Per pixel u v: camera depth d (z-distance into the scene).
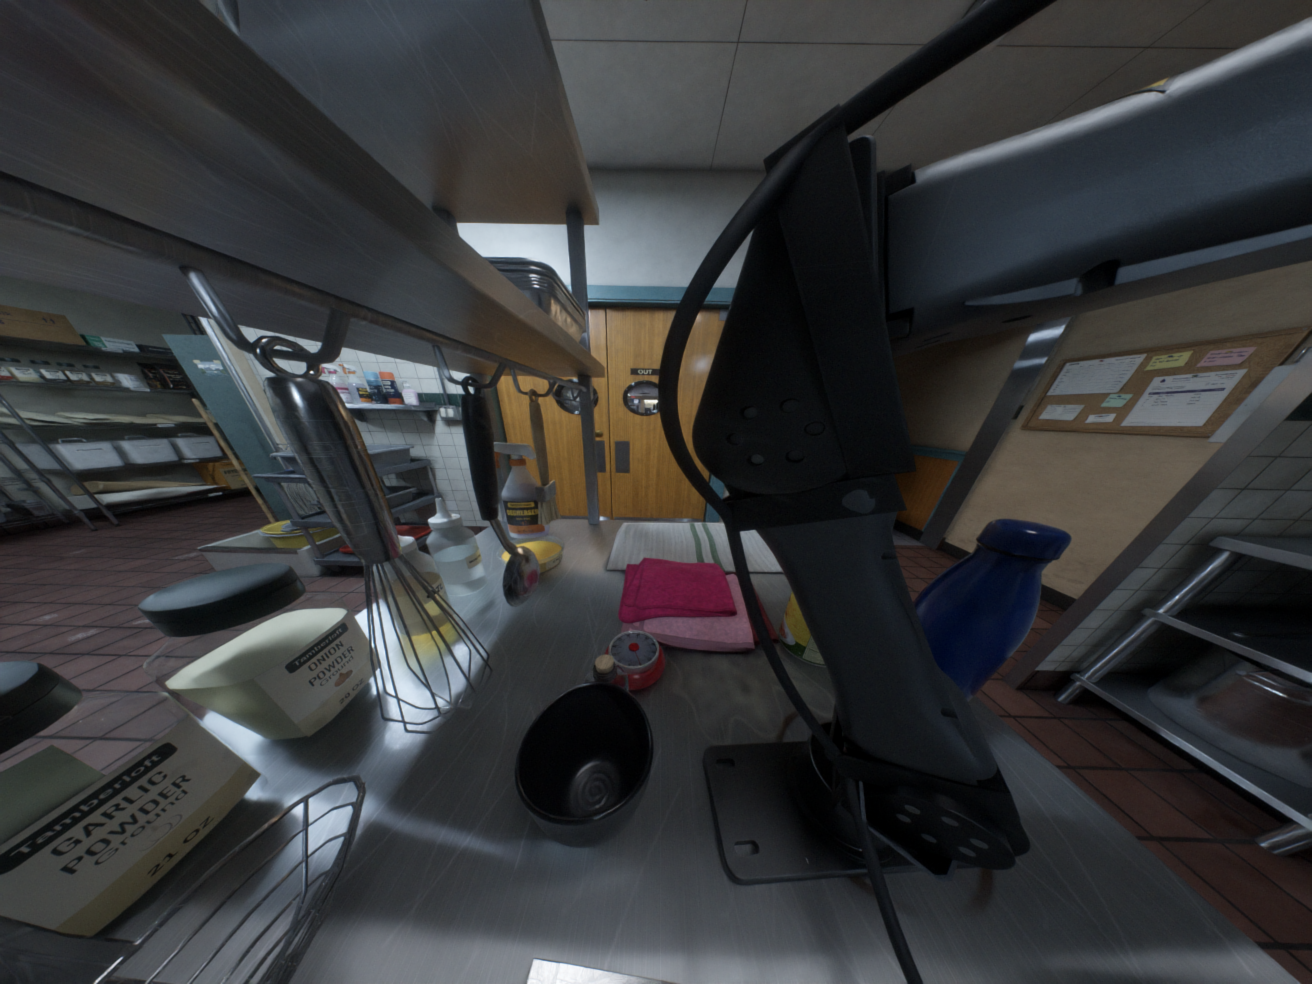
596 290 1.530
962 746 0.128
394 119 0.329
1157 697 0.901
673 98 1.032
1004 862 0.127
